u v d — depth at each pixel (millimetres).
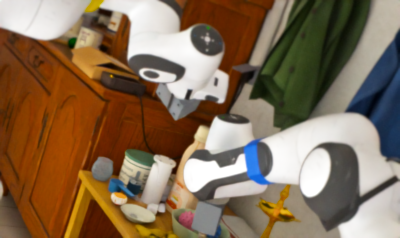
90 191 1776
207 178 1074
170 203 1778
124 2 1057
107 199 1714
